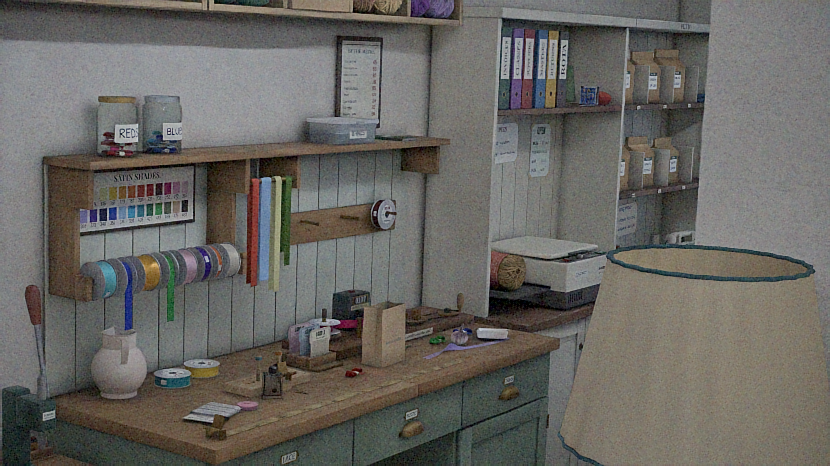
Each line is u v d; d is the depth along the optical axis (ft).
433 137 14.636
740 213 6.020
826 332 5.840
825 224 5.797
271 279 12.541
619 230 19.404
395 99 14.601
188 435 10.120
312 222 13.305
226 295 12.659
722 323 5.057
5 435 9.890
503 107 14.810
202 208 12.257
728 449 5.034
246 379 11.562
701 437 5.047
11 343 10.697
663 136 20.289
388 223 14.446
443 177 15.069
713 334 5.062
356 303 13.522
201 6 10.941
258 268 12.992
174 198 11.919
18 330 10.739
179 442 10.004
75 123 10.975
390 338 12.538
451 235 15.081
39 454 10.453
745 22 5.922
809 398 5.176
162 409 10.797
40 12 10.562
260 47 12.713
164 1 10.599
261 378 11.614
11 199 10.536
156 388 11.431
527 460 13.918
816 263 5.837
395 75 14.550
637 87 17.927
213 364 11.945
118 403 10.926
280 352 11.697
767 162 5.923
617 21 16.607
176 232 12.017
